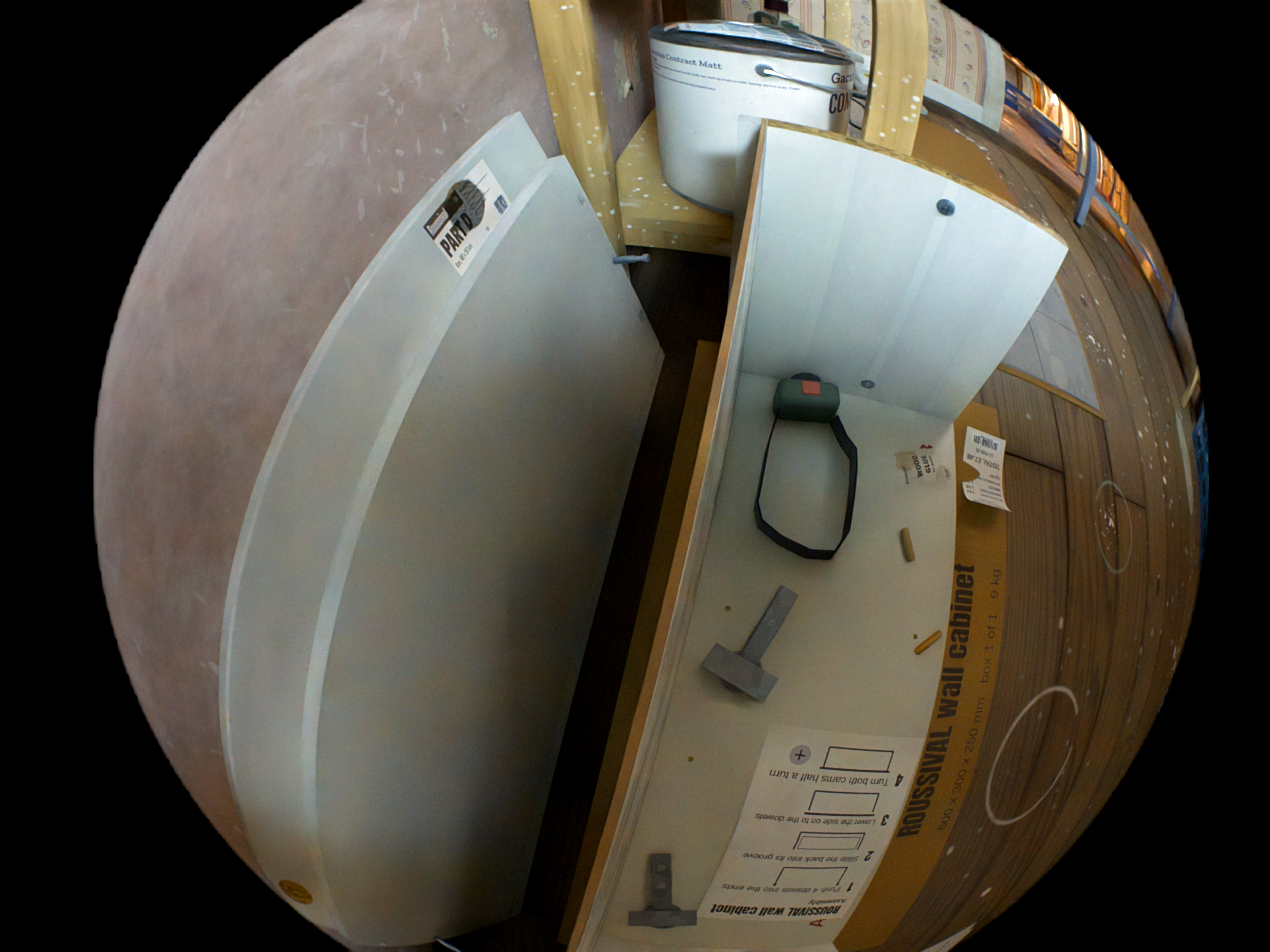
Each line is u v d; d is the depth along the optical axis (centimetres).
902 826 30.0
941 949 14.3
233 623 12.6
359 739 17.5
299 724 15.2
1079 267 58.0
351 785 16.2
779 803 31.6
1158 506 37.2
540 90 28.0
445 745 23.5
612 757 35.8
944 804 30.1
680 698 36.1
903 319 33.7
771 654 36.9
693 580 23.5
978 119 88.2
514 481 29.3
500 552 28.5
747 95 28.5
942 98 89.2
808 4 72.4
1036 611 36.7
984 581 38.5
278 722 14.0
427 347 22.4
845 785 31.7
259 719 12.8
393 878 16.4
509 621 29.6
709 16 37.1
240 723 11.5
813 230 28.9
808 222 28.4
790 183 25.8
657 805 32.6
